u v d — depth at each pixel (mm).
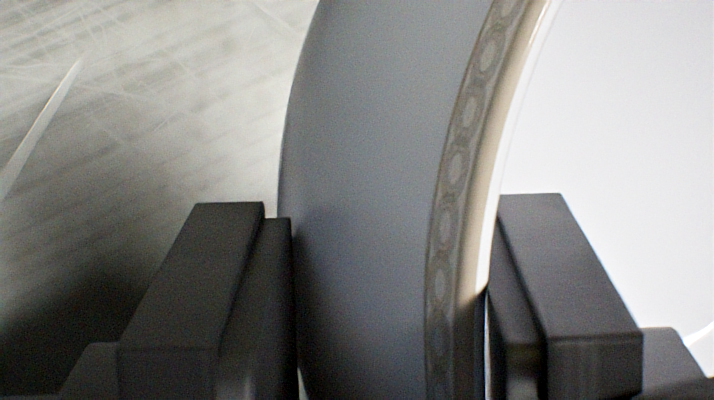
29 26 206
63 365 195
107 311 200
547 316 80
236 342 82
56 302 197
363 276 103
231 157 213
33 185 200
